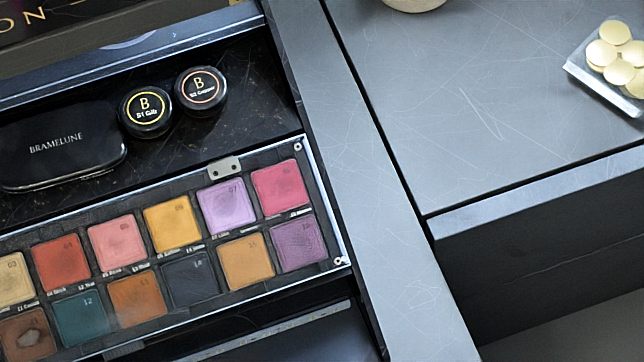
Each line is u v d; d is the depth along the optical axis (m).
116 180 0.936
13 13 0.660
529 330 1.279
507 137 1.069
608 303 1.287
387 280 1.023
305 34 1.115
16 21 0.666
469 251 1.077
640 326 1.277
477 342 1.258
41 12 0.666
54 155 0.931
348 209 1.048
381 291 1.019
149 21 0.698
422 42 1.108
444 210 1.050
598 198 1.077
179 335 0.941
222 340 0.973
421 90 1.090
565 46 1.102
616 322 1.279
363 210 1.047
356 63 1.102
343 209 1.048
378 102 1.087
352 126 1.078
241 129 0.949
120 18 0.688
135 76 0.965
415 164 1.062
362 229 1.041
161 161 0.941
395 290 1.019
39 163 0.929
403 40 1.110
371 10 1.123
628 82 1.067
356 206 1.049
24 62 0.691
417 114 1.081
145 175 0.936
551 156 1.061
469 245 1.067
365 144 1.071
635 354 1.265
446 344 1.000
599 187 1.060
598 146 1.063
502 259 1.114
